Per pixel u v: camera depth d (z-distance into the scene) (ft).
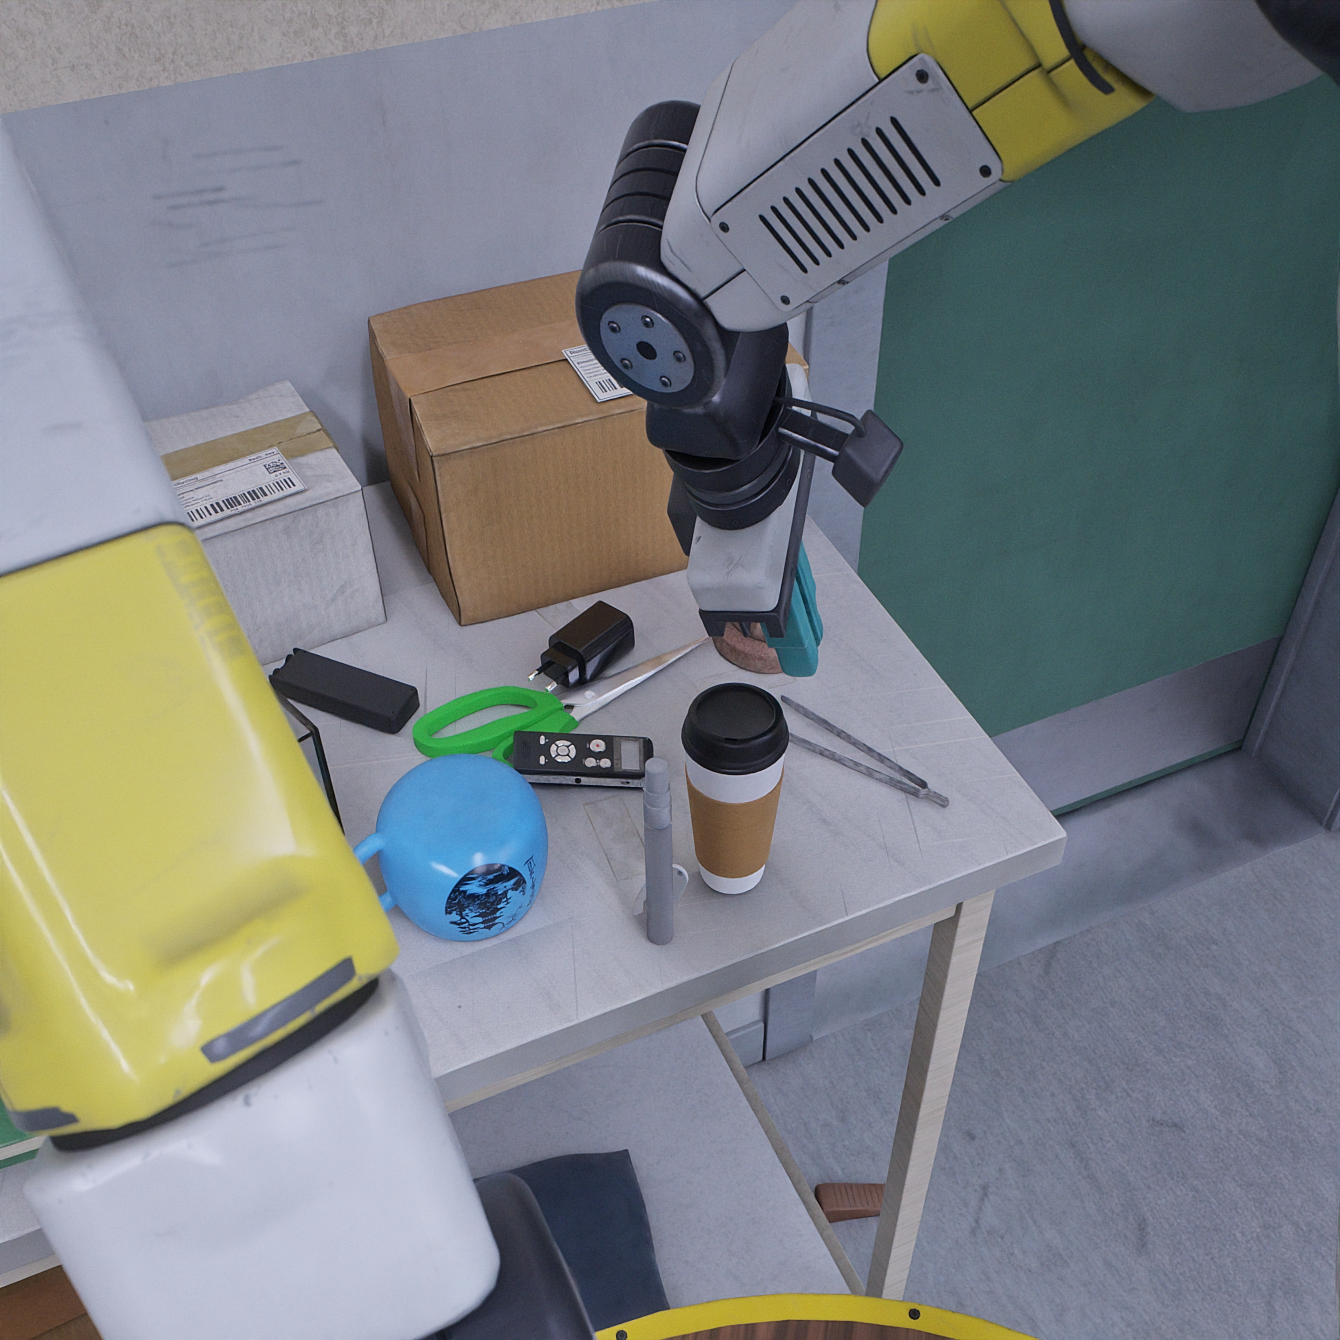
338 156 3.057
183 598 0.871
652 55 3.200
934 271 4.624
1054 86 1.273
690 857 2.792
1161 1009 6.389
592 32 3.112
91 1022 0.829
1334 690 6.722
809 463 2.283
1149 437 5.570
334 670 3.046
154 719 0.855
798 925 2.688
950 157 1.386
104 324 3.078
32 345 0.812
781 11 3.259
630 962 2.631
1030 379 5.107
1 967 0.847
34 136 2.793
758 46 1.544
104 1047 0.834
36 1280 3.764
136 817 0.844
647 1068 5.099
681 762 2.955
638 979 2.607
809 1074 6.162
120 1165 0.869
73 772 0.820
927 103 1.339
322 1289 0.938
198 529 2.869
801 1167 5.880
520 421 2.954
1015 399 5.139
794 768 2.946
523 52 3.078
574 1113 4.981
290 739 0.926
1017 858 2.820
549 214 3.339
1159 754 7.103
